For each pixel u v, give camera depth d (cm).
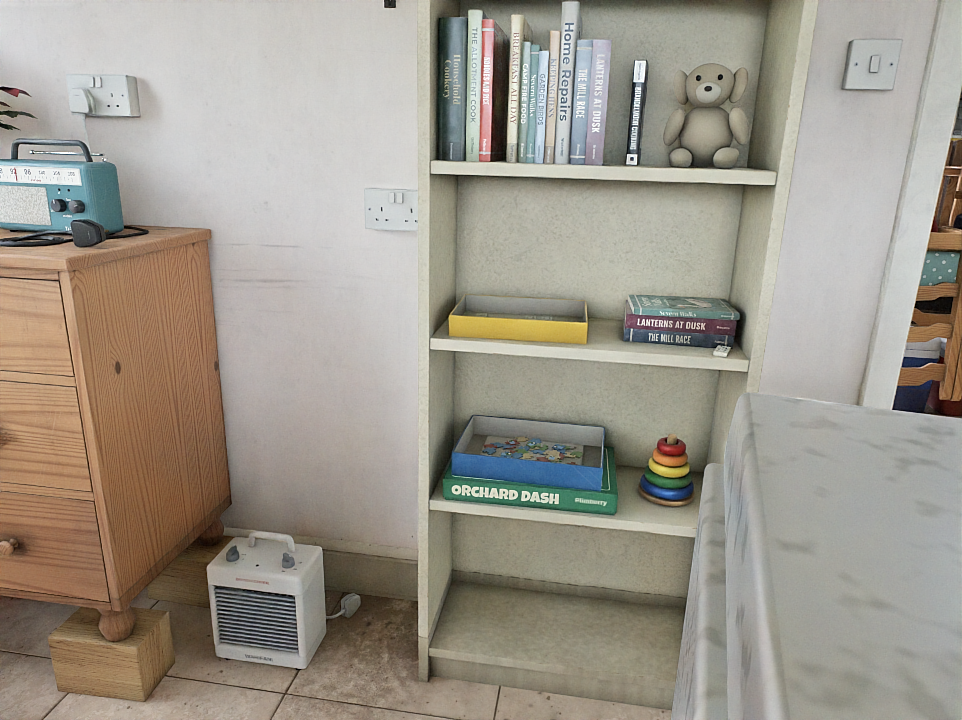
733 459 47.6
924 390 315.4
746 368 120.7
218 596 151.3
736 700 29.2
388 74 143.2
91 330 122.8
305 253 157.5
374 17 140.4
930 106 127.7
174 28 147.4
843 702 21.5
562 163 119.0
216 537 174.8
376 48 142.1
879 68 126.7
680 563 161.1
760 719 22.3
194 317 154.8
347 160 149.8
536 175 116.9
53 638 142.0
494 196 143.4
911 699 21.7
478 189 143.5
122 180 159.4
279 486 176.9
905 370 293.3
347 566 178.8
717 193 136.3
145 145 156.1
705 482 56.6
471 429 155.6
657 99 133.1
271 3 142.8
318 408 168.6
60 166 134.0
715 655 36.5
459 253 148.1
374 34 141.3
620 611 162.7
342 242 155.3
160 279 141.6
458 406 158.5
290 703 144.9
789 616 25.4
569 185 140.4
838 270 140.3
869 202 135.7
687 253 140.6
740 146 133.2
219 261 161.4
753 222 125.0
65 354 121.3
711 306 128.9
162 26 147.7
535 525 164.3
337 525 177.6
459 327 129.2
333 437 170.2
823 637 24.4
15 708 141.7
